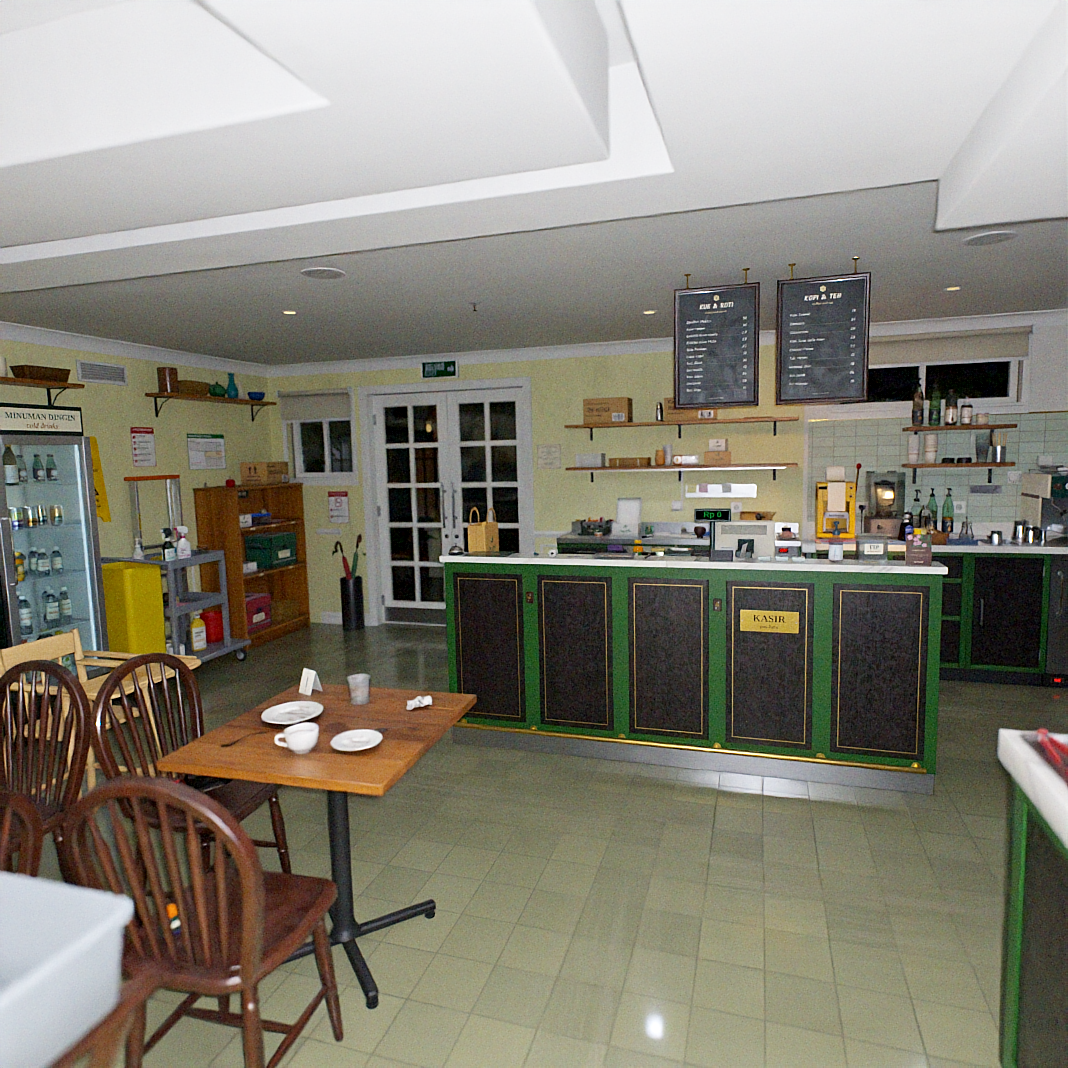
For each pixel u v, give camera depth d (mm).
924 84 1338
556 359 5925
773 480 5521
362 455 6546
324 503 6743
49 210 1881
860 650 3248
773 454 5500
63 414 4172
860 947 2269
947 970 2163
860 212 2680
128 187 1735
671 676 3522
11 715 2488
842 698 3294
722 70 1268
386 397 6539
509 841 2931
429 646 5945
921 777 3246
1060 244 3196
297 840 2980
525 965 2223
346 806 2270
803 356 3444
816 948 2268
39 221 1965
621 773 3523
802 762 3396
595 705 3657
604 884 2626
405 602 6716
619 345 5712
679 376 3624
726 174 1748
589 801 3249
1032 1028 1543
